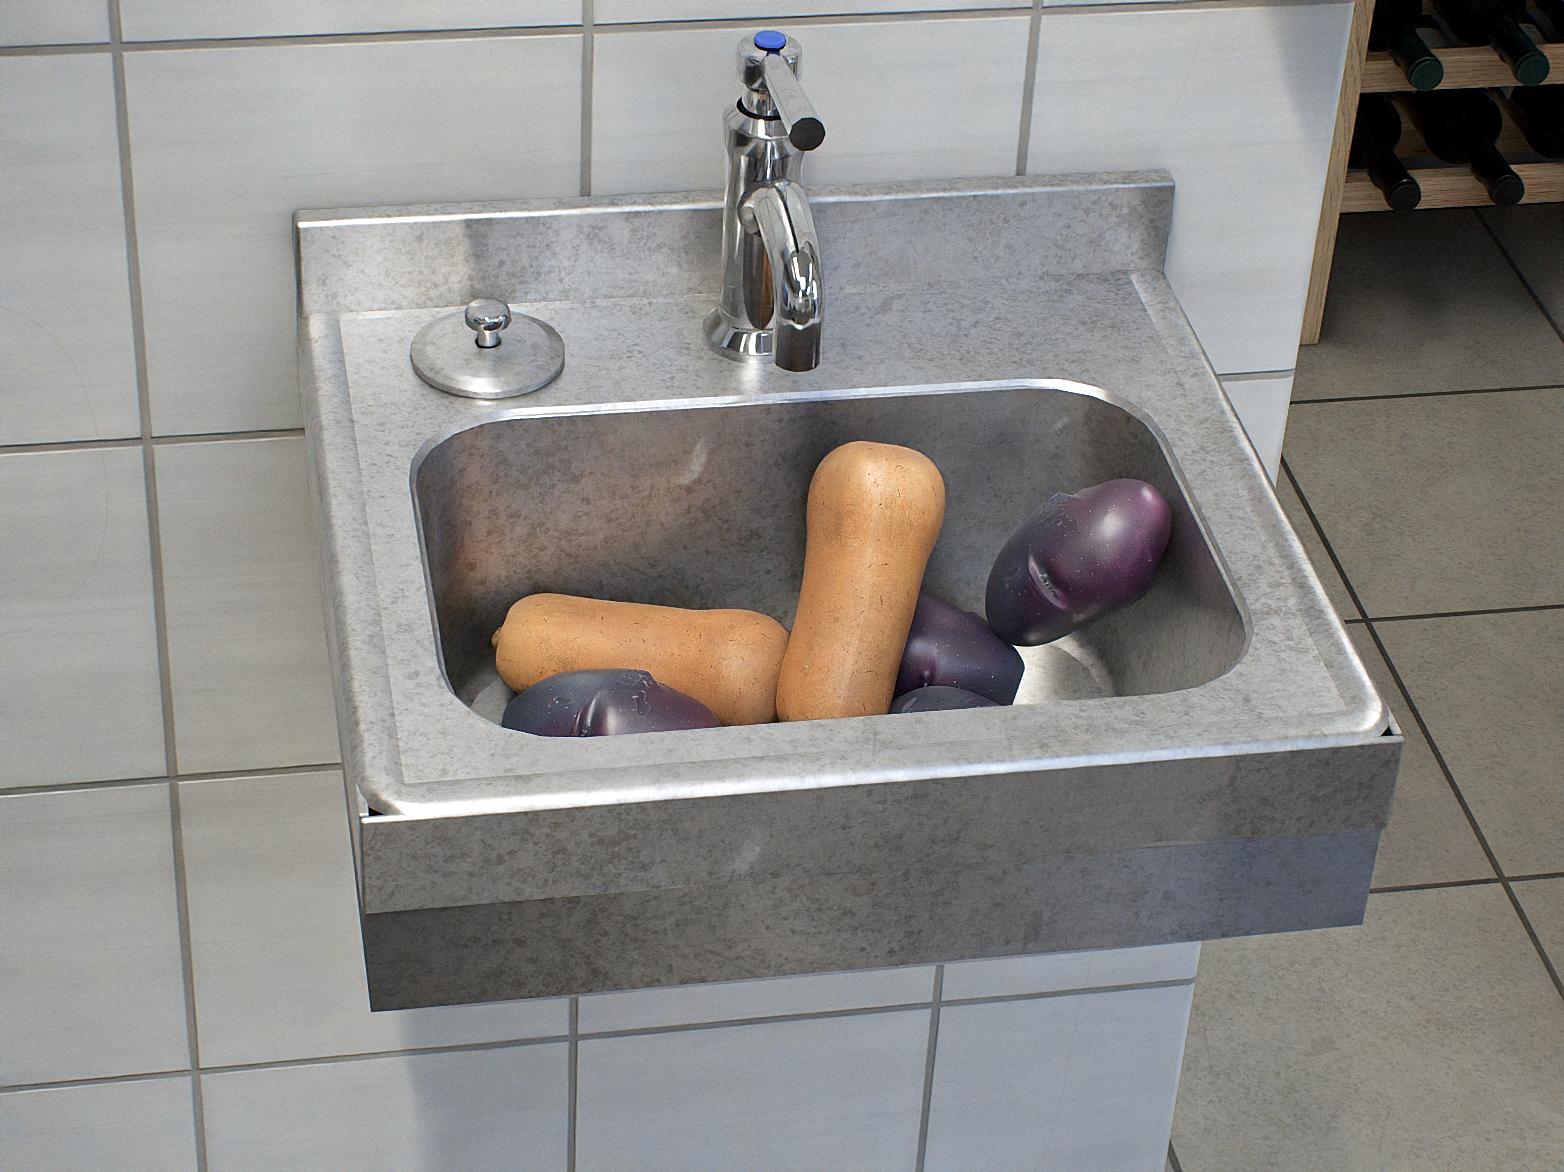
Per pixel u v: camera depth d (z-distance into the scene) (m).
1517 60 3.033
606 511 1.480
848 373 1.483
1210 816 1.301
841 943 1.309
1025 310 1.533
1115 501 1.426
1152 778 1.284
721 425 1.468
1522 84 3.040
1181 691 1.311
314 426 1.430
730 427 1.469
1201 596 1.403
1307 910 1.343
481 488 1.458
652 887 1.271
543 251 1.501
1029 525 1.443
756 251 1.460
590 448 1.462
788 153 1.432
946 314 1.527
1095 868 1.309
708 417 1.465
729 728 1.279
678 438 1.467
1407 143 3.409
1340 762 1.296
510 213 1.488
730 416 1.467
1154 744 1.280
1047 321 1.526
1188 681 1.417
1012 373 1.490
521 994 1.294
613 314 1.513
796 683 1.416
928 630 1.453
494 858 1.249
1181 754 1.280
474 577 1.475
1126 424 1.478
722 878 1.275
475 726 1.272
